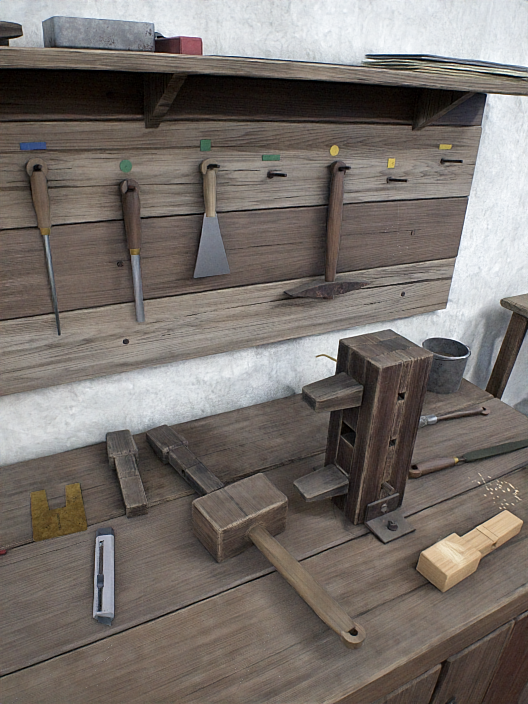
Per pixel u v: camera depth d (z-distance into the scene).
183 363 1.203
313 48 1.044
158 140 0.953
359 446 0.918
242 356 1.274
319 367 1.408
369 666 0.736
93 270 0.994
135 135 0.931
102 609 0.785
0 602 0.796
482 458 1.161
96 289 1.012
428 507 1.040
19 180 0.872
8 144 0.842
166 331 1.120
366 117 1.136
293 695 0.695
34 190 0.863
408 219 1.311
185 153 0.986
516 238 1.580
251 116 1.016
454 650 0.819
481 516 1.012
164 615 0.798
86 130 0.889
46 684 0.689
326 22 1.034
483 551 0.905
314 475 0.972
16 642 0.739
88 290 1.005
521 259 1.633
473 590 0.858
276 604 0.822
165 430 1.150
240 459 1.136
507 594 0.853
